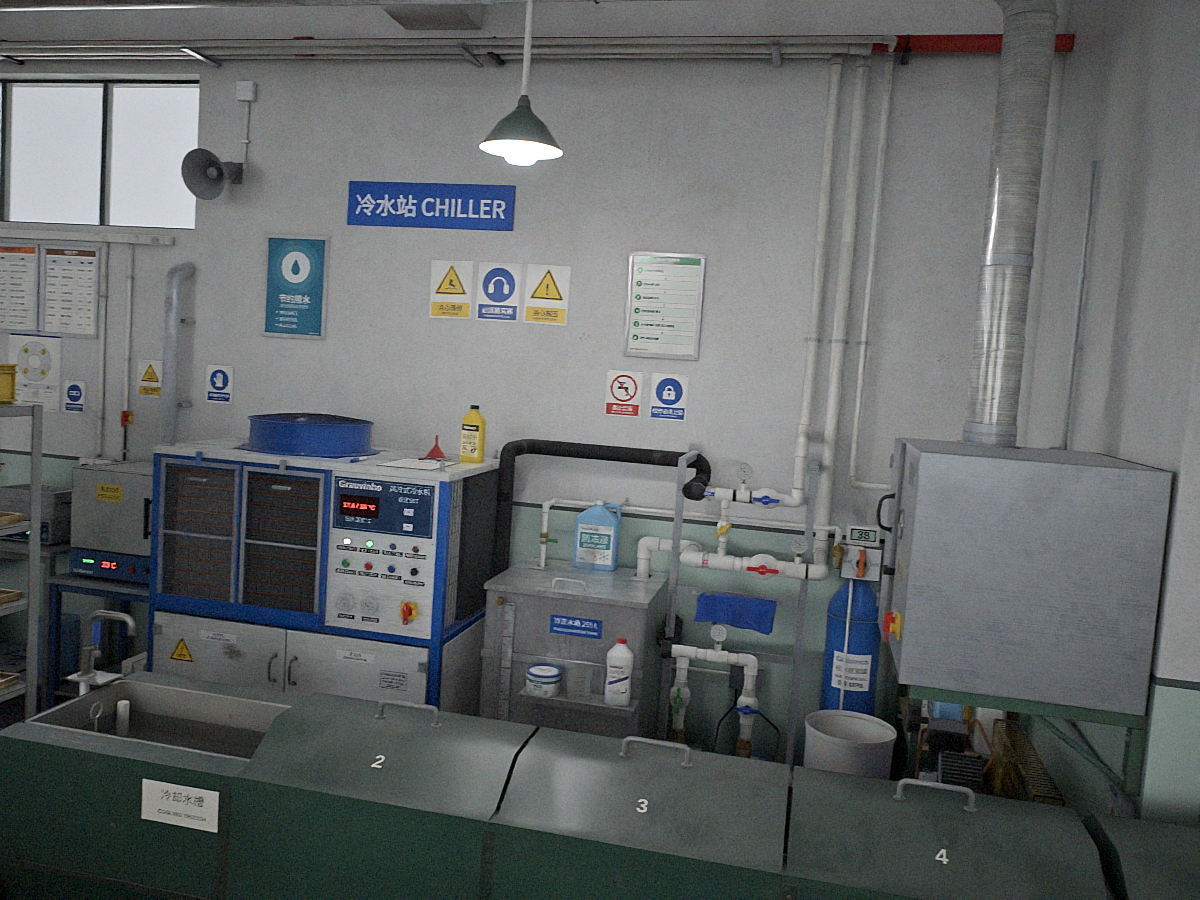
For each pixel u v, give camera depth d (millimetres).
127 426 4807
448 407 4425
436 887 1998
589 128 4203
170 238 4648
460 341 4393
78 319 4825
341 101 4450
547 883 1943
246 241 4600
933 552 2372
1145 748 2302
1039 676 2335
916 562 2382
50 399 4890
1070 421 3235
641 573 3990
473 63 4245
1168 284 2418
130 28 4669
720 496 3669
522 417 4349
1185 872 1813
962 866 1849
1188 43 2424
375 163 4432
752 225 4074
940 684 2387
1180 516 2236
